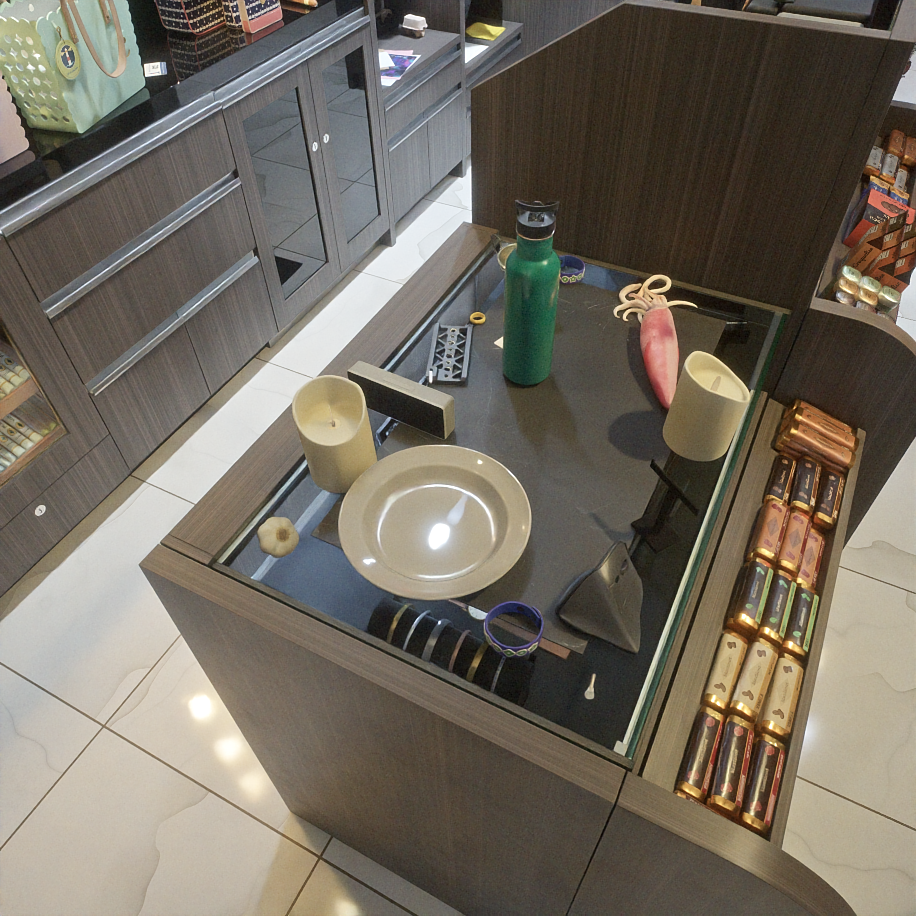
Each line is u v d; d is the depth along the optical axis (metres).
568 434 1.008
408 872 1.427
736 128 1.057
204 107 1.957
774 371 1.299
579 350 1.126
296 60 2.184
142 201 1.858
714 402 0.891
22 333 1.681
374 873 1.511
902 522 2.077
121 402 2.018
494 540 0.880
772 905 0.678
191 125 1.911
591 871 0.868
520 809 0.834
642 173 1.167
